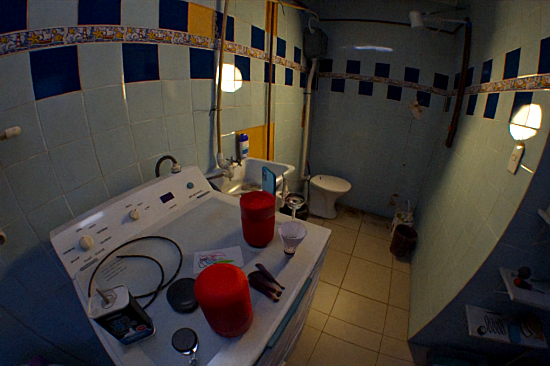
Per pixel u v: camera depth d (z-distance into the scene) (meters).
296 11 1.201
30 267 0.322
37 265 0.346
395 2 1.141
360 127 1.951
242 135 1.122
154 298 0.327
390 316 1.122
